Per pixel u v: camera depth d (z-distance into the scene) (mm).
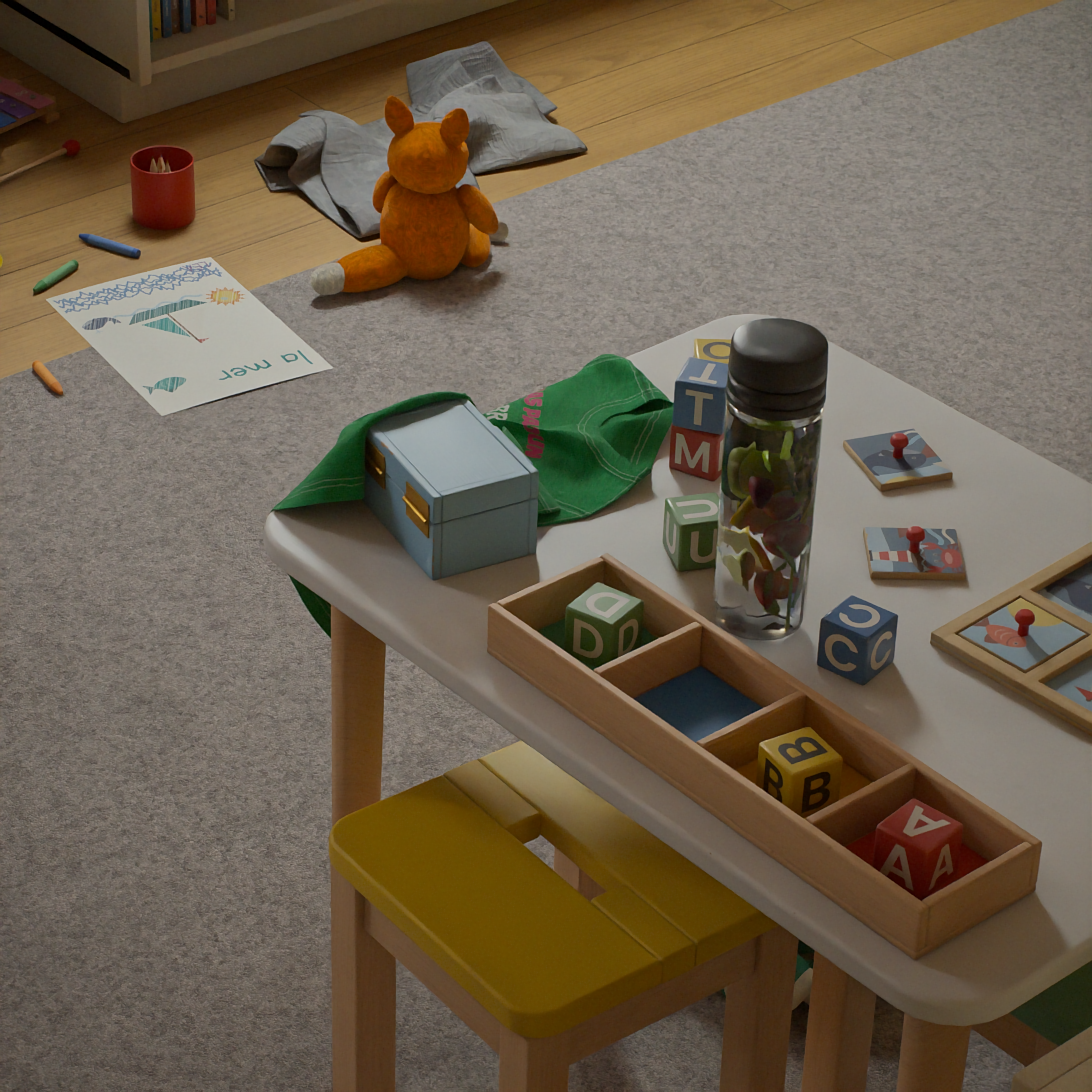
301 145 3813
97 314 3561
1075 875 2006
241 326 3547
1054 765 2103
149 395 3416
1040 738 2128
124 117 3973
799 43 4242
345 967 2413
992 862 1951
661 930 2275
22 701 2943
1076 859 2020
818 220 3809
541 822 2390
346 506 2346
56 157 3875
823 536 2330
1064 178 3923
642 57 4190
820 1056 2452
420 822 2372
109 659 3003
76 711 2932
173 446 3331
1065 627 2222
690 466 2392
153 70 3919
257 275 3652
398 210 3604
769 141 3987
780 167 3926
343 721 2401
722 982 2330
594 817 2383
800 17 4314
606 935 2269
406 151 3572
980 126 4042
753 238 3765
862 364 2546
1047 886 1996
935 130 4028
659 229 3777
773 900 1981
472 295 3627
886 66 4188
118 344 3506
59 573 3124
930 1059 1990
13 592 3093
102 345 3504
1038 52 4240
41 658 3002
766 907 1987
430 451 2282
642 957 2250
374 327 3557
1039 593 2268
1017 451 2440
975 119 4059
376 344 3525
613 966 2240
